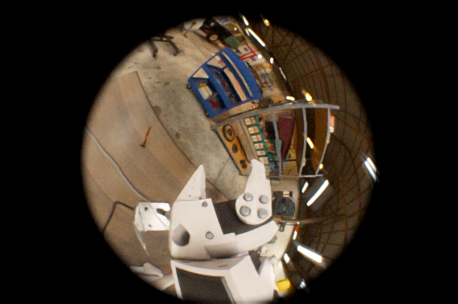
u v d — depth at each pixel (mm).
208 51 798
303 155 788
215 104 989
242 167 1680
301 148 881
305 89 2333
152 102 445
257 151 1224
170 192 94
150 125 69
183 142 848
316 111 489
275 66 2712
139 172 59
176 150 107
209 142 1178
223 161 1420
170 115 675
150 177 72
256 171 83
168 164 96
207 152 1145
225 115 1510
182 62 480
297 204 3919
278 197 1886
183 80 671
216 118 1300
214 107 1058
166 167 94
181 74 598
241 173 1736
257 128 952
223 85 775
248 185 53
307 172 4908
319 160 707
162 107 568
